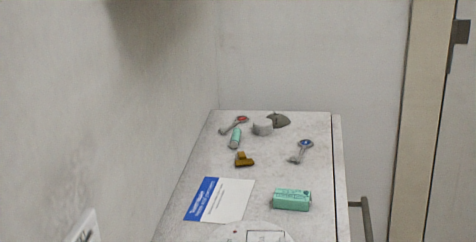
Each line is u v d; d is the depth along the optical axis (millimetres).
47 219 374
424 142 995
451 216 1075
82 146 428
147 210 600
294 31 948
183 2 741
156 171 631
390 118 998
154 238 617
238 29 961
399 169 1028
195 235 618
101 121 465
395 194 1055
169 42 675
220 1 943
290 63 977
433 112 965
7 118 322
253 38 965
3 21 316
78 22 416
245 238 553
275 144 819
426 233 1103
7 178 324
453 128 989
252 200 680
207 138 848
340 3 914
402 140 999
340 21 928
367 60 953
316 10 926
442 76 933
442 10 882
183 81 751
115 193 501
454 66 936
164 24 651
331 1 915
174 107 706
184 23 750
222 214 653
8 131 324
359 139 1027
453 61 932
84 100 429
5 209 322
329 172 735
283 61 977
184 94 759
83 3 424
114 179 498
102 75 465
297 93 1002
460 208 1064
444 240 1104
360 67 961
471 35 907
